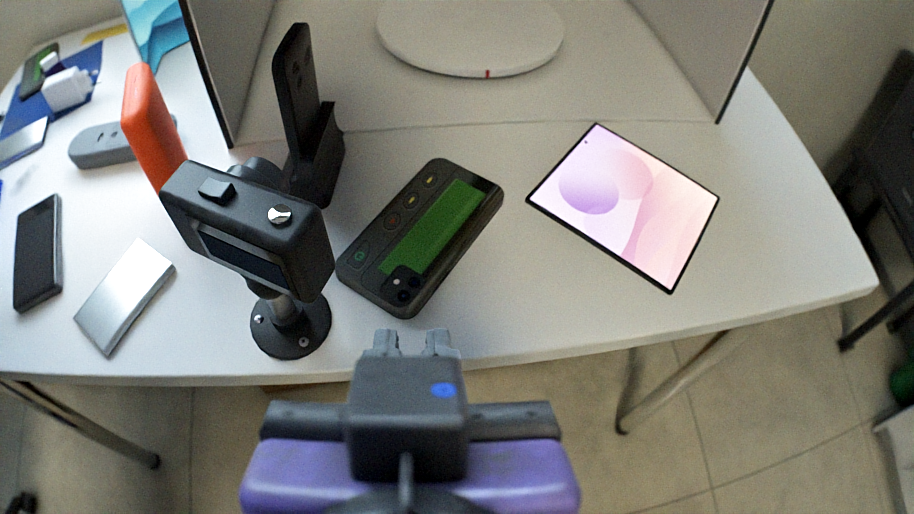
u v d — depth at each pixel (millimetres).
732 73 486
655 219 450
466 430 120
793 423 1055
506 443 142
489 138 507
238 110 501
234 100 486
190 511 909
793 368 1146
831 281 422
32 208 424
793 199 484
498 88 546
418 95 534
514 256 427
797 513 913
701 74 550
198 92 548
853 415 1051
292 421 148
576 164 484
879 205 1276
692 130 535
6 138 500
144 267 395
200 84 558
